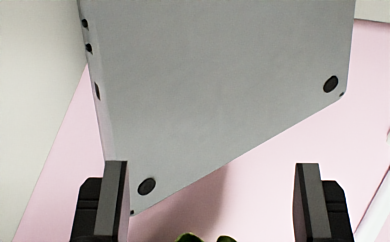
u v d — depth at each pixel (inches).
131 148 14.43
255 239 19.31
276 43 15.05
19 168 14.18
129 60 13.24
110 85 13.31
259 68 15.18
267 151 17.57
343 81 16.92
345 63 16.61
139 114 14.07
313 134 18.08
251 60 14.92
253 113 15.83
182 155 15.33
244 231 18.88
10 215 14.72
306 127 17.80
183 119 14.78
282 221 19.47
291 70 15.74
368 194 20.83
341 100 17.89
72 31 13.08
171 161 15.25
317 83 16.45
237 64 14.77
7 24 12.37
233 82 14.98
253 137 16.26
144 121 14.23
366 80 17.95
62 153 14.48
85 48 13.20
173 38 13.51
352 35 16.79
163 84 13.99
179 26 13.44
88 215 10.33
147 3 12.78
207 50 14.13
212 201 17.58
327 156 18.87
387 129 19.53
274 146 17.60
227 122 15.53
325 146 18.59
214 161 15.98
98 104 13.82
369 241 21.62
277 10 14.56
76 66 13.53
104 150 14.64
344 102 18.00
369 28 16.95
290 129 17.54
